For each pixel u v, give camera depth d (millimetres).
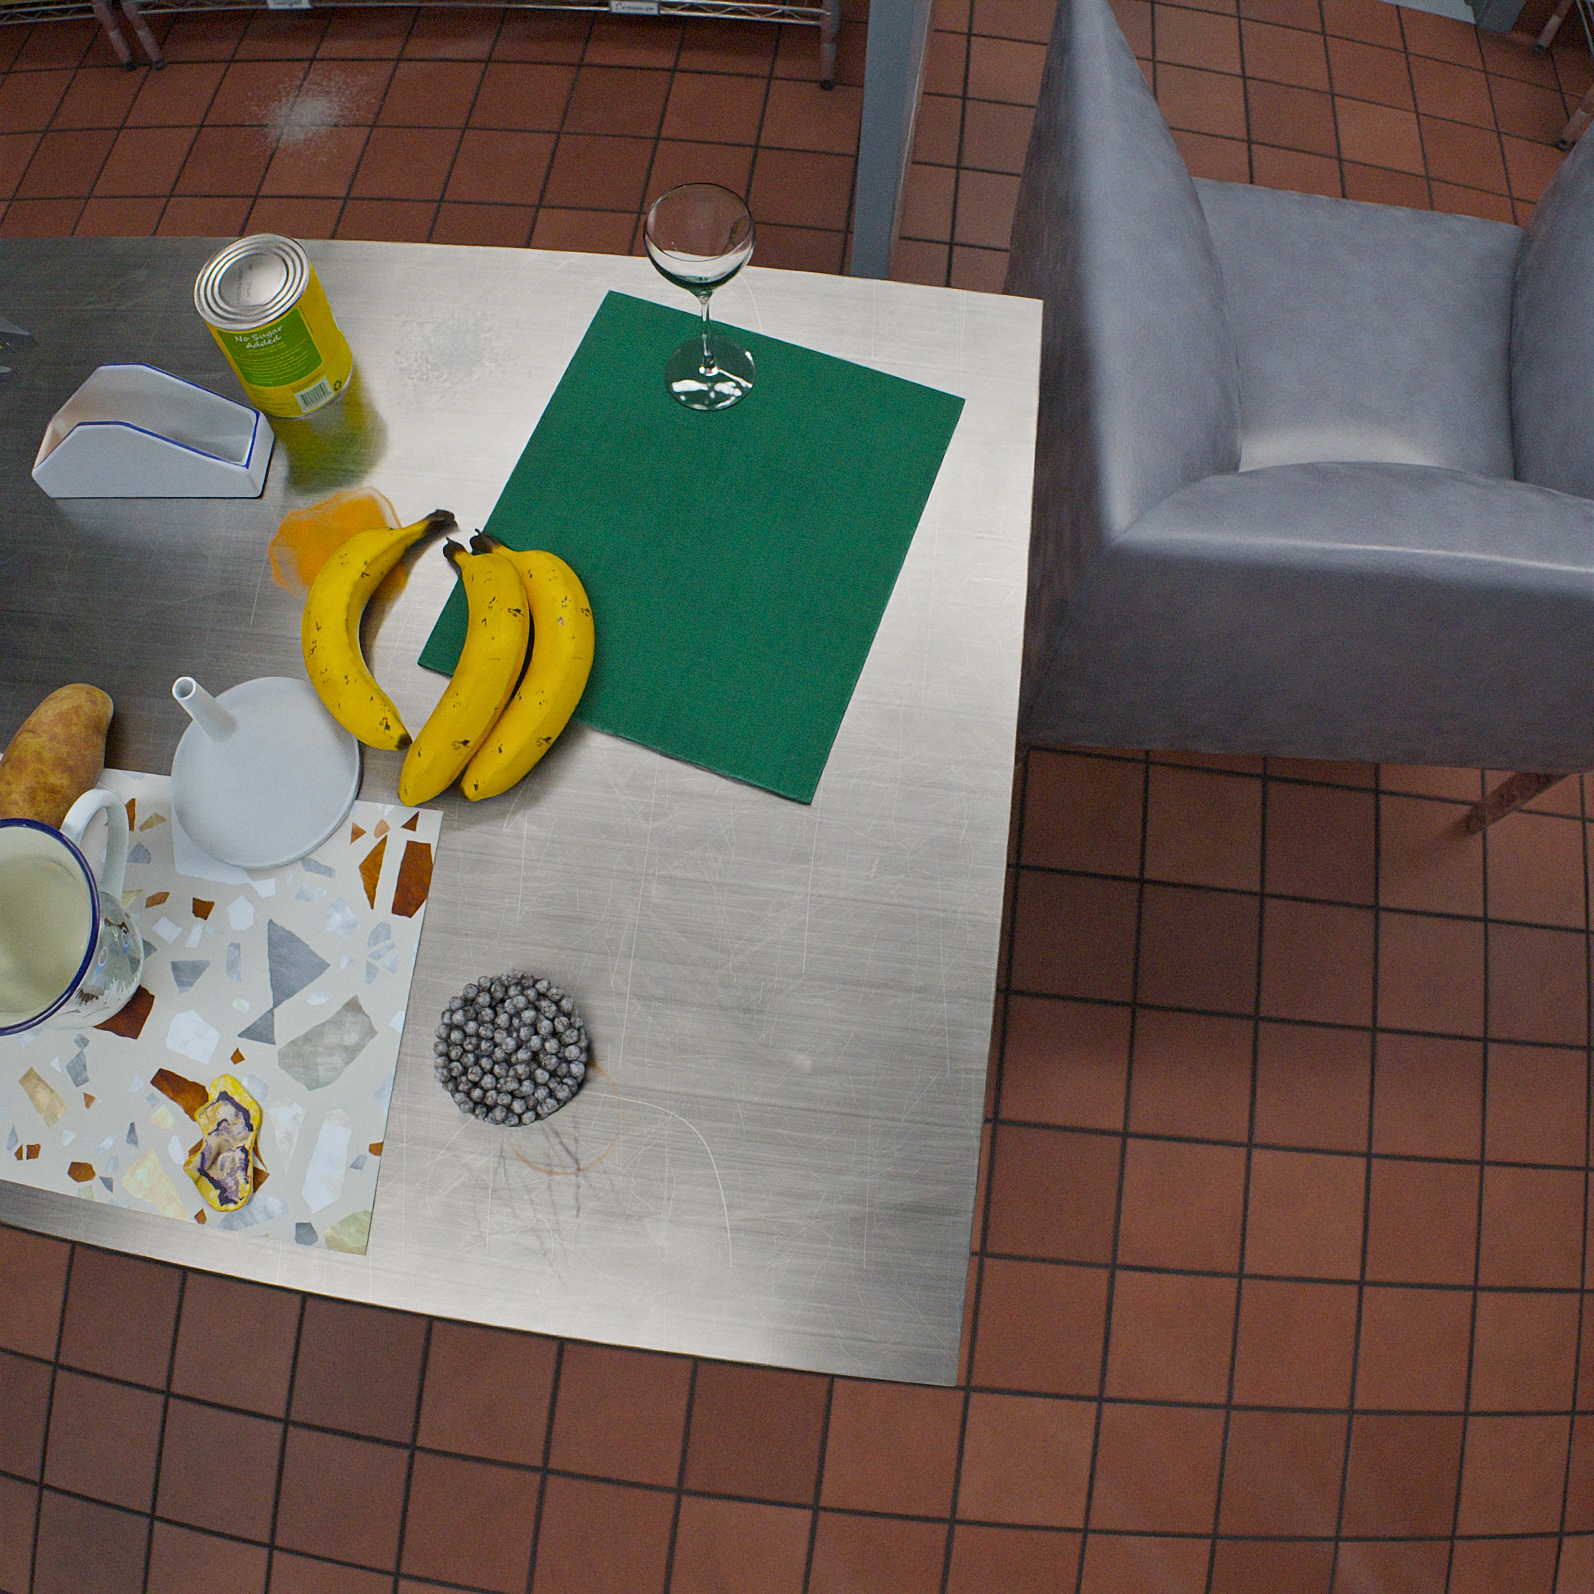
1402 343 1374
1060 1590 1466
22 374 887
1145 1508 1494
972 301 905
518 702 779
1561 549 1059
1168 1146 1622
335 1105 744
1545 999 1676
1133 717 1350
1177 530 1053
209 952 768
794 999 767
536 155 2051
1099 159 1163
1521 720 1283
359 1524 1476
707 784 803
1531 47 2195
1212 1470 1507
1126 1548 1480
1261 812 1749
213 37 2147
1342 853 1732
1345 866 1726
